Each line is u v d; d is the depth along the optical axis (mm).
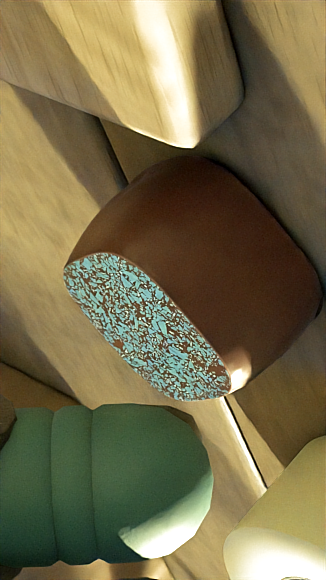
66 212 228
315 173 173
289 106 167
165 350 190
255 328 182
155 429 129
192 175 184
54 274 248
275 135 173
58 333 266
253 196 184
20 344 283
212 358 182
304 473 212
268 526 206
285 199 182
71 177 218
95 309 196
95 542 128
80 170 214
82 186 217
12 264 258
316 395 214
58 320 261
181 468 127
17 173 230
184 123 163
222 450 252
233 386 184
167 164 189
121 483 126
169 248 179
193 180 183
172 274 179
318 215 179
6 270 261
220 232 181
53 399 284
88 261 187
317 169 172
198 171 184
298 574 210
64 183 221
